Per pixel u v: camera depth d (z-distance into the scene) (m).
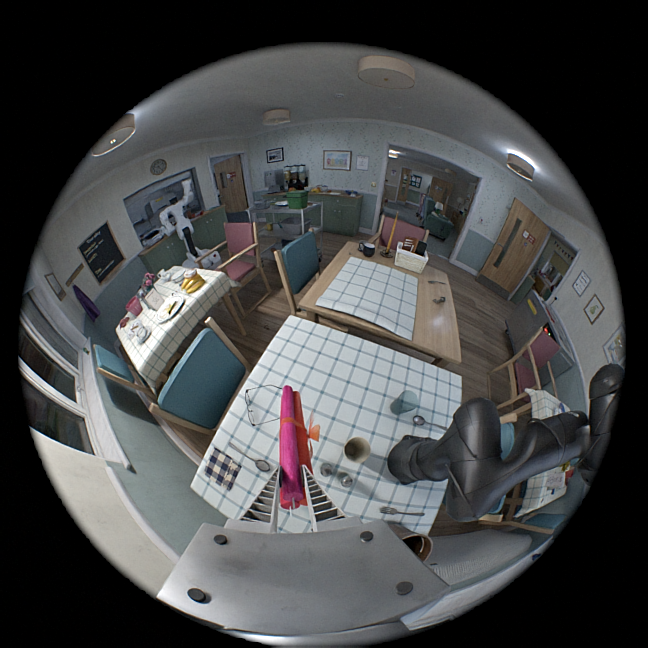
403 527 0.301
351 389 0.628
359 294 0.908
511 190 0.842
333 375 0.659
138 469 0.353
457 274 2.551
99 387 0.502
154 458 0.544
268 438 0.524
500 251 1.746
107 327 1.278
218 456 0.467
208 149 1.310
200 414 0.591
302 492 0.130
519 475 0.094
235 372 0.778
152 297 0.827
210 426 0.660
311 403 0.598
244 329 1.719
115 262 1.092
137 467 0.358
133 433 0.555
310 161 2.178
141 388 0.810
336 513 0.080
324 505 0.087
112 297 1.253
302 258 1.073
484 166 0.870
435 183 4.366
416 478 0.335
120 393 0.765
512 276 1.881
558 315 0.830
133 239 1.234
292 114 0.996
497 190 1.065
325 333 0.767
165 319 0.805
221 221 2.421
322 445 0.518
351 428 0.549
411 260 1.037
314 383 0.640
